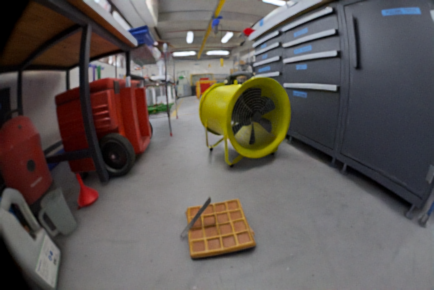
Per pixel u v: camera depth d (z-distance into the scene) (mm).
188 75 9496
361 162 520
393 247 232
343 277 220
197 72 9830
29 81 272
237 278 266
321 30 569
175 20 3482
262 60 1199
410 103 283
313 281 234
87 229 309
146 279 230
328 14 488
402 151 336
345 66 516
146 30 958
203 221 391
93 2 233
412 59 225
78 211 366
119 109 628
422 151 256
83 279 144
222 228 376
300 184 613
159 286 222
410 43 205
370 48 373
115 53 845
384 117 397
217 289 237
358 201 463
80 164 538
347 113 565
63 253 173
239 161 833
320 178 643
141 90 874
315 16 543
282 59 940
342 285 201
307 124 834
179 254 319
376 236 297
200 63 9675
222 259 316
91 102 487
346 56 494
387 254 223
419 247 170
